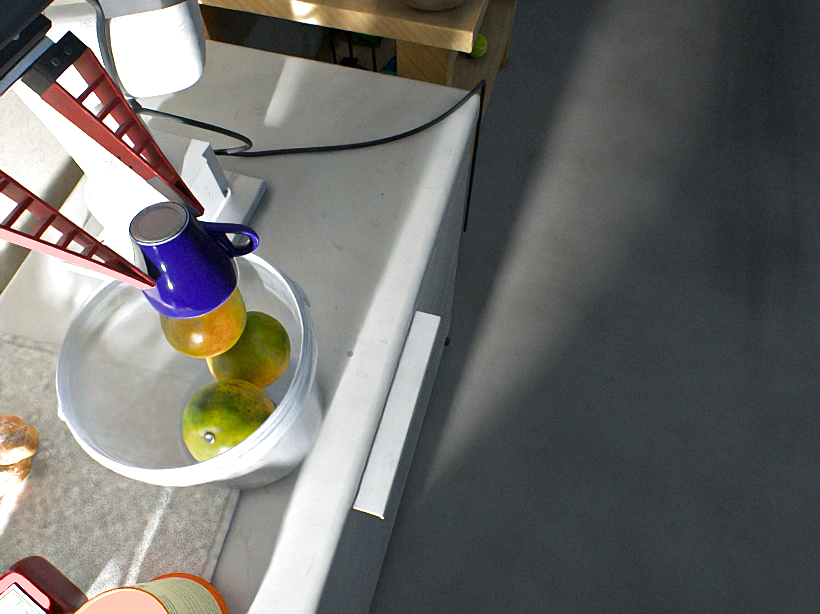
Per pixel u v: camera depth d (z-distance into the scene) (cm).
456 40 82.7
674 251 168.3
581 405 147.8
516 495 138.0
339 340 65.1
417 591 129.0
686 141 187.3
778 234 170.3
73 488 57.8
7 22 22.3
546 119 192.9
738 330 156.5
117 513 56.6
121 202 61.6
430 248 71.1
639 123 191.3
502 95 198.4
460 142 78.4
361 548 79.8
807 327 156.5
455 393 149.9
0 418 58.8
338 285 68.4
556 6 219.1
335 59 159.2
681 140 187.6
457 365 153.5
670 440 143.3
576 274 165.5
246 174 76.4
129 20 45.7
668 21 214.0
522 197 178.4
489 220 174.7
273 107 81.9
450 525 135.2
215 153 72.4
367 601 112.8
